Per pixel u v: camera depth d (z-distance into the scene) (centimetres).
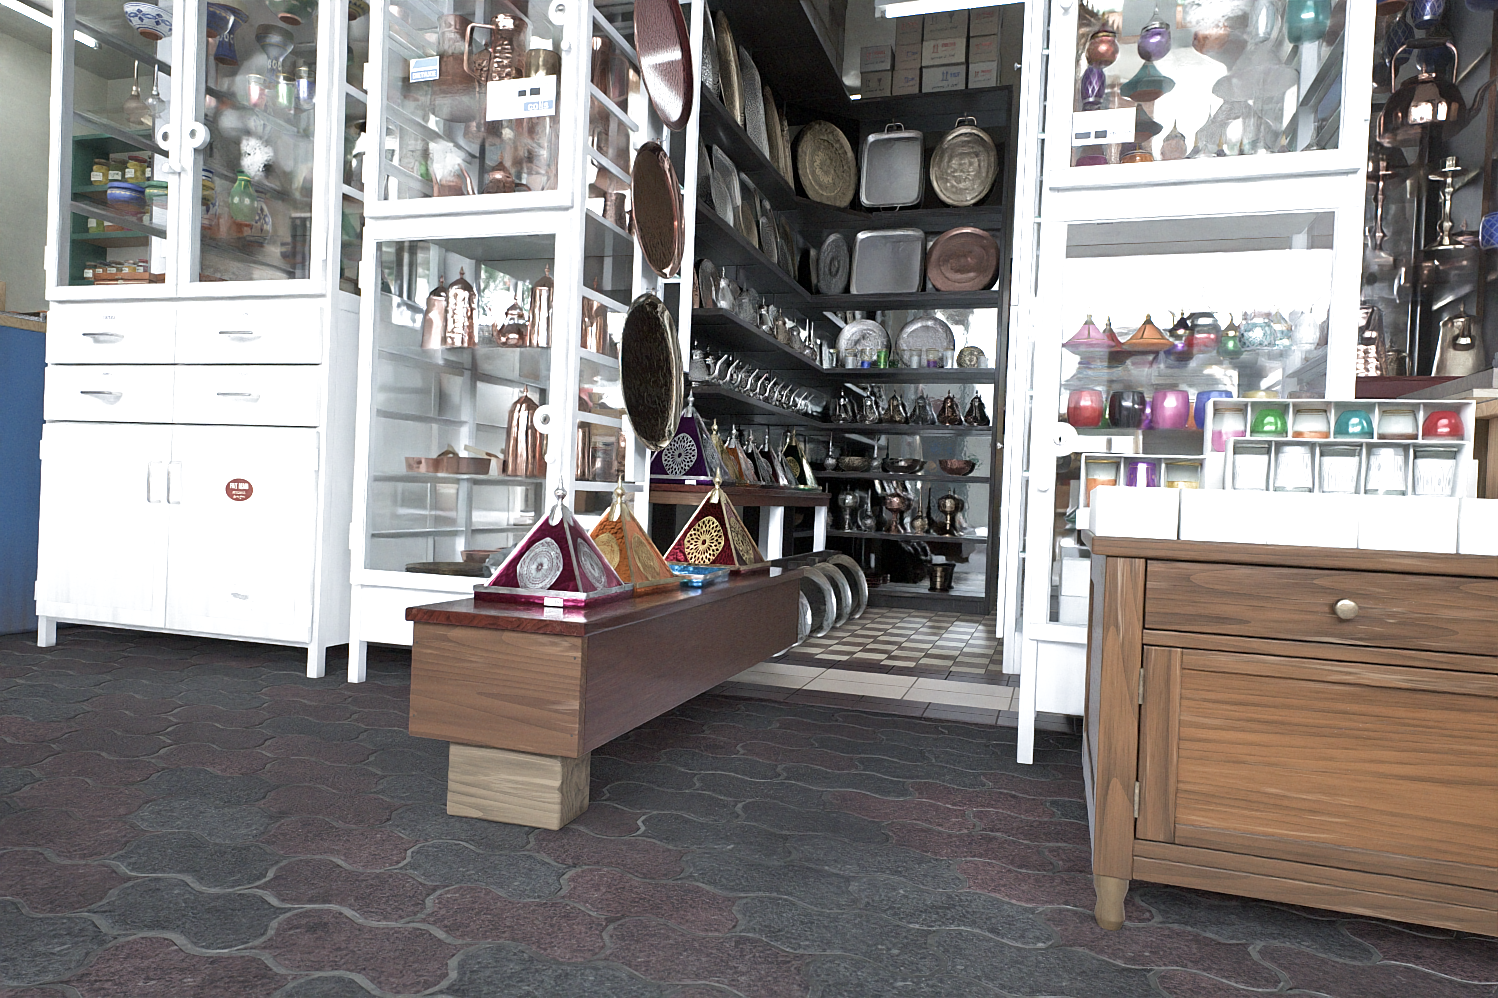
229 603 234.2
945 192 436.7
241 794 144.4
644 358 229.4
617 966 97.4
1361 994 98.4
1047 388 176.1
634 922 106.8
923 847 133.9
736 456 308.2
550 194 207.8
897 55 430.1
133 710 192.3
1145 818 108.4
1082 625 174.3
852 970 98.1
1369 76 162.5
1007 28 519.1
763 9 352.6
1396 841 101.6
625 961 98.0
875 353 446.8
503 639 133.0
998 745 191.9
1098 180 173.6
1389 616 101.3
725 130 337.9
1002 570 274.6
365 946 99.3
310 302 229.9
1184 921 113.9
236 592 233.5
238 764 159.4
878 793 157.3
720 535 215.1
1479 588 98.9
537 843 129.2
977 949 104.1
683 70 244.8
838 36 417.1
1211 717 107.0
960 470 422.2
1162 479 142.5
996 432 412.7
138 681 218.7
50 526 252.2
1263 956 105.7
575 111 206.8
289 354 229.2
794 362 406.1
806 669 264.3
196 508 237.5
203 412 237.1
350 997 89.5
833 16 407.0
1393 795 101.7
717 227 327.6
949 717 212.8
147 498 238.0
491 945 100.3
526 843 129.2
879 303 442.9
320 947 98.7
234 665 240.9
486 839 129.9
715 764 170.1
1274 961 104.6
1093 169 173.9
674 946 101.6
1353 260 161.3
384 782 152.9
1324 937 111.3
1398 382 197.4
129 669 231.2
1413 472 135.2
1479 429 144.8
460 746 137.6
